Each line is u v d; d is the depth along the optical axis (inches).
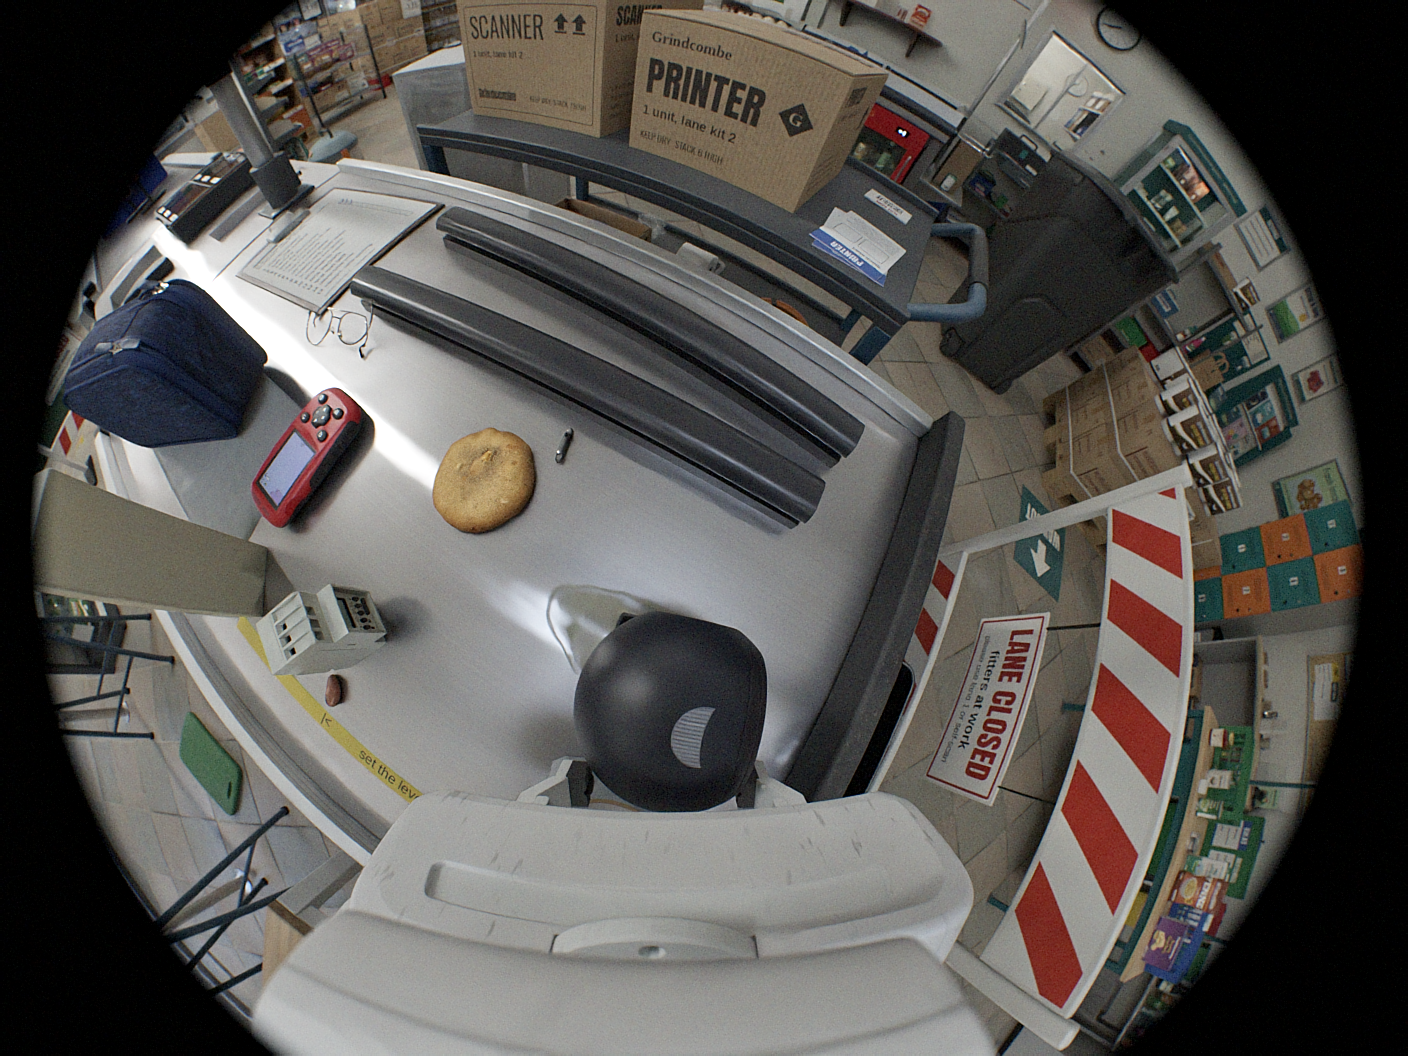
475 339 10.39
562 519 11.23
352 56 40.85
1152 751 10.61
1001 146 52.36
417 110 24.75
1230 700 44.65
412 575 9.86
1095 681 16.75
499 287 12.76
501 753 9.26
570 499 11.41
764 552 12.25
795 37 9.60
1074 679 55.80
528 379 11.44
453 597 10.01
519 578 10.57
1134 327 63.58
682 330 11.74
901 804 4.47
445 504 10.12
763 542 12.32
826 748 9.81
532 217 13.68
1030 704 51.92
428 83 21.61
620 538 11.45
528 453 11.12
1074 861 11.02
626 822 4.48
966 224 17.72
